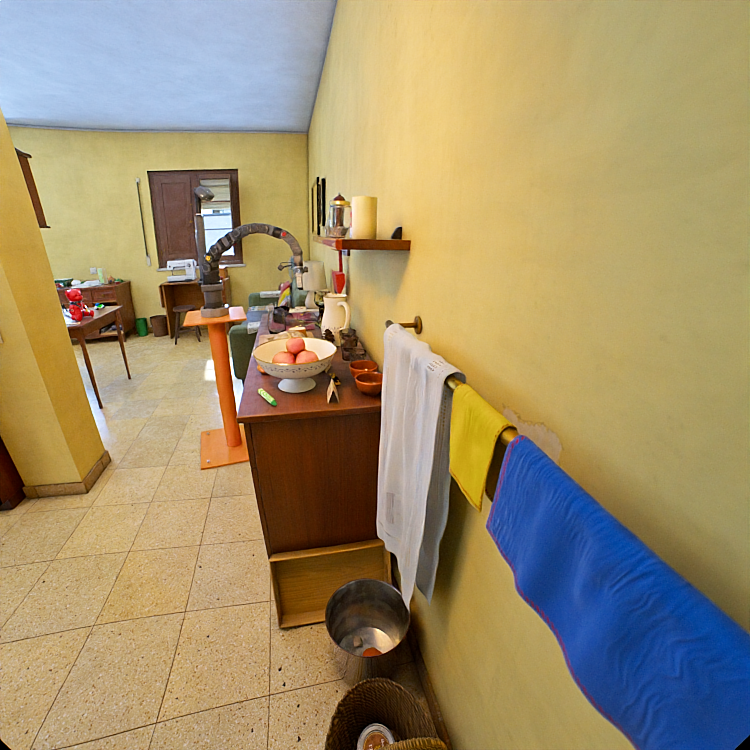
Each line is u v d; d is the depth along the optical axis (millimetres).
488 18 474
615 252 322
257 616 1195
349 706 839
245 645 1092
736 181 220
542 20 375
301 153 4406
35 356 1443
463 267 643
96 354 3873
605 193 324
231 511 1707
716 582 246
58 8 1799
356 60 1359
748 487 224
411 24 760
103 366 3514
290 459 1054
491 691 598
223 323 1962
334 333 1515
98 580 1274
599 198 332
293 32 2030
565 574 306
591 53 318
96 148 3812
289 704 939
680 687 199
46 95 2865
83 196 3959
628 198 300
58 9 1807
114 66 2395
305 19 1901
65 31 1997
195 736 864
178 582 1300
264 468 1045
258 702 940
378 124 1109
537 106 400
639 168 285
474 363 631
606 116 311
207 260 1802
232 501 1776
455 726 776
